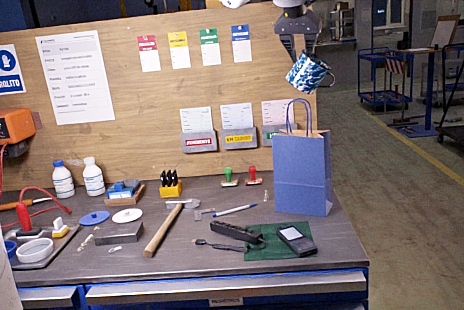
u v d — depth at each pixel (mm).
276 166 1015
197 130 1315
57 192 1305
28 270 892
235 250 878
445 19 4359
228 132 1299
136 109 1312
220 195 1195
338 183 3448
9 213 1234
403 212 2815
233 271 817
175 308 855
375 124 5252
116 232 975
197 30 1221
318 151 943
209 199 1175
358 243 857
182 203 1124
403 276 2122
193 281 826
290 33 899
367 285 812
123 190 1191
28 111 1314
